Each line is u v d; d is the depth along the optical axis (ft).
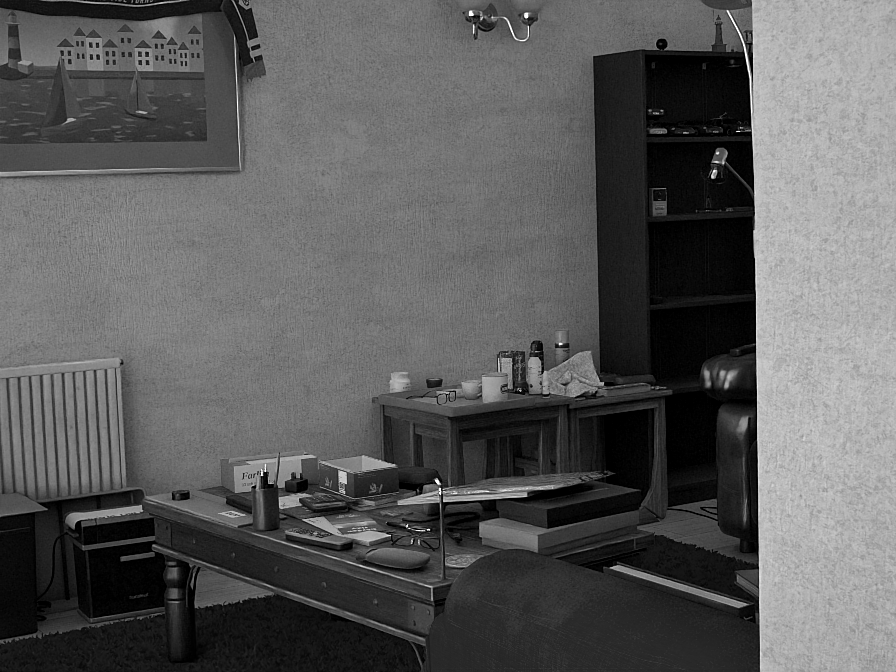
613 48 18.461
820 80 4.169
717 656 6.041
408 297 17.144
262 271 16.158
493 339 17.800
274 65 16.076
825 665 4.327
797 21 4.224
